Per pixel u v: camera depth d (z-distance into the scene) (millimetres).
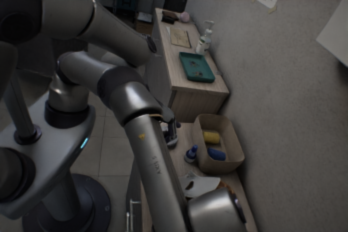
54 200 818
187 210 286
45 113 671
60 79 635
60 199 837
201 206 273
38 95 1762
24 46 1368
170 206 277
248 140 722
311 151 475
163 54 1019
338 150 407
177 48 1000
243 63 784
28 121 571
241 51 802
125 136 1726
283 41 586
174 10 1930
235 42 848
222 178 717
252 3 741
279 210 553
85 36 300
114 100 350
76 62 517
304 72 510
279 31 603
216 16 1038
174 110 884
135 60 435
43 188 544
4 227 1010
